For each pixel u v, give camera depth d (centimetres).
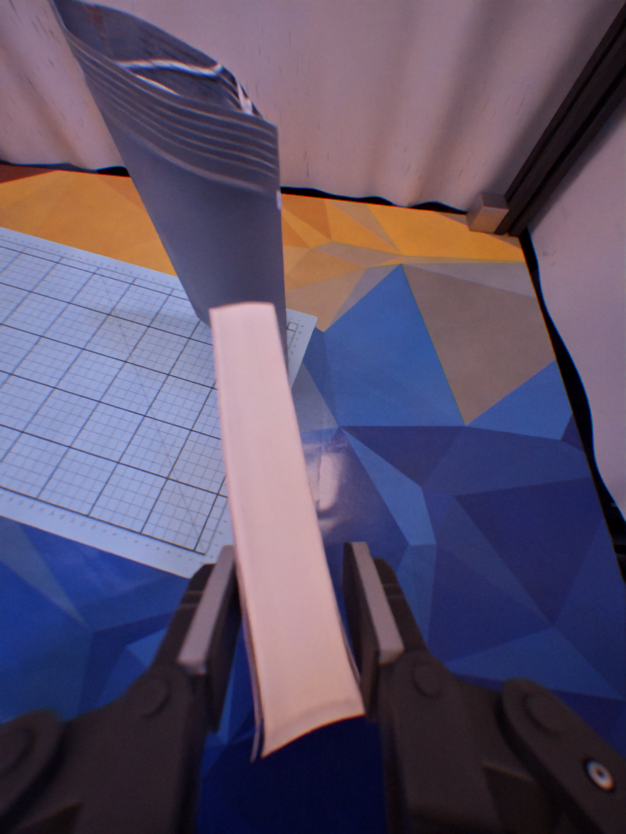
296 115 35.6
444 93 32.1
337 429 29.4
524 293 38.9
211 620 6.4
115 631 21.8
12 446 25.9
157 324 32.0
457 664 22.7
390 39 29.1
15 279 32.8
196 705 5.2
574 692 22.6
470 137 37.0
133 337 31.2
